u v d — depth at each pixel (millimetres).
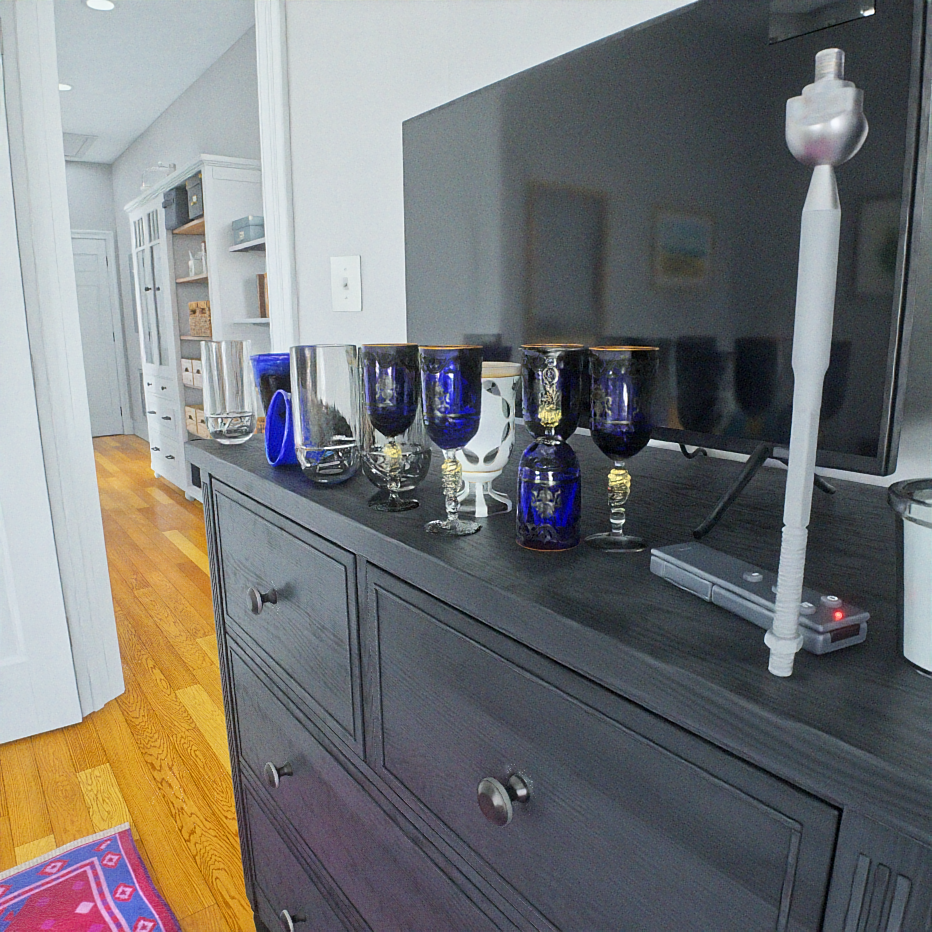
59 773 1750
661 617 429
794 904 343
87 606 2000
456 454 646
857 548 551
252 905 1226
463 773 584
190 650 2448
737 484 606
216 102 4246
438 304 1012
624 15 965
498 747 537
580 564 524
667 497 719
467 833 592
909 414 745
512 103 834
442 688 592
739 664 368
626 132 708
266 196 1462
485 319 931
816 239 307
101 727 1963
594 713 443
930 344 718
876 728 305
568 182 781
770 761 324
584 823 467
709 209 645
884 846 299
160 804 1643
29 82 1699
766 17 573
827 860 326
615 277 747
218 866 1451
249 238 3358
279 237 1458
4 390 1729
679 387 701
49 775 1740
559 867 496
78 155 6329
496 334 917
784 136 578
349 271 1439
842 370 568
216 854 1485
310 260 1469
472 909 603
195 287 4326
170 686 2199
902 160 508
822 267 308
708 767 378
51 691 1909
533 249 841
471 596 506
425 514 664
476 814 576
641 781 420
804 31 549
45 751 1842
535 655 486
